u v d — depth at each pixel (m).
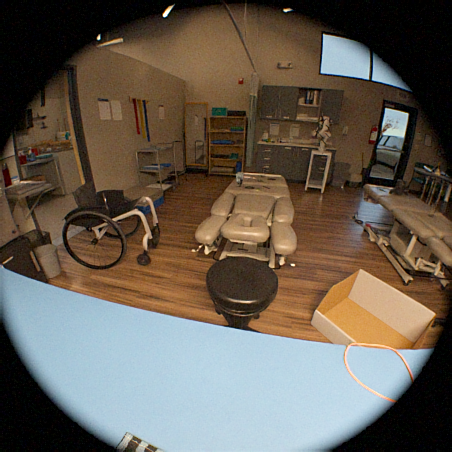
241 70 4.558
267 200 1.900
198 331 0.478
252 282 1.010
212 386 0.369
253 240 1.285
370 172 5.087
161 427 0.301
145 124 3.688
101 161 2.817
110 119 2.829
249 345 0.448
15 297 0.523
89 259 2.061
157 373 0.386
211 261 2.090
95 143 2.650
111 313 0.511
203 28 4.236
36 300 0.526
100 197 2.104
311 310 1.550
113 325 0.480
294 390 0.361
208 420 0.316
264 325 1.429
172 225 2.809
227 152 5.540
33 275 1.513
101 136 2.730
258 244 2.162
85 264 1.856
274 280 1.030
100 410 0.312
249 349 0.440
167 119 4.431
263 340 0.460
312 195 4.204
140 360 0.407
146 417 0.313
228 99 4.933
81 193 1.732
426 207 2.054
